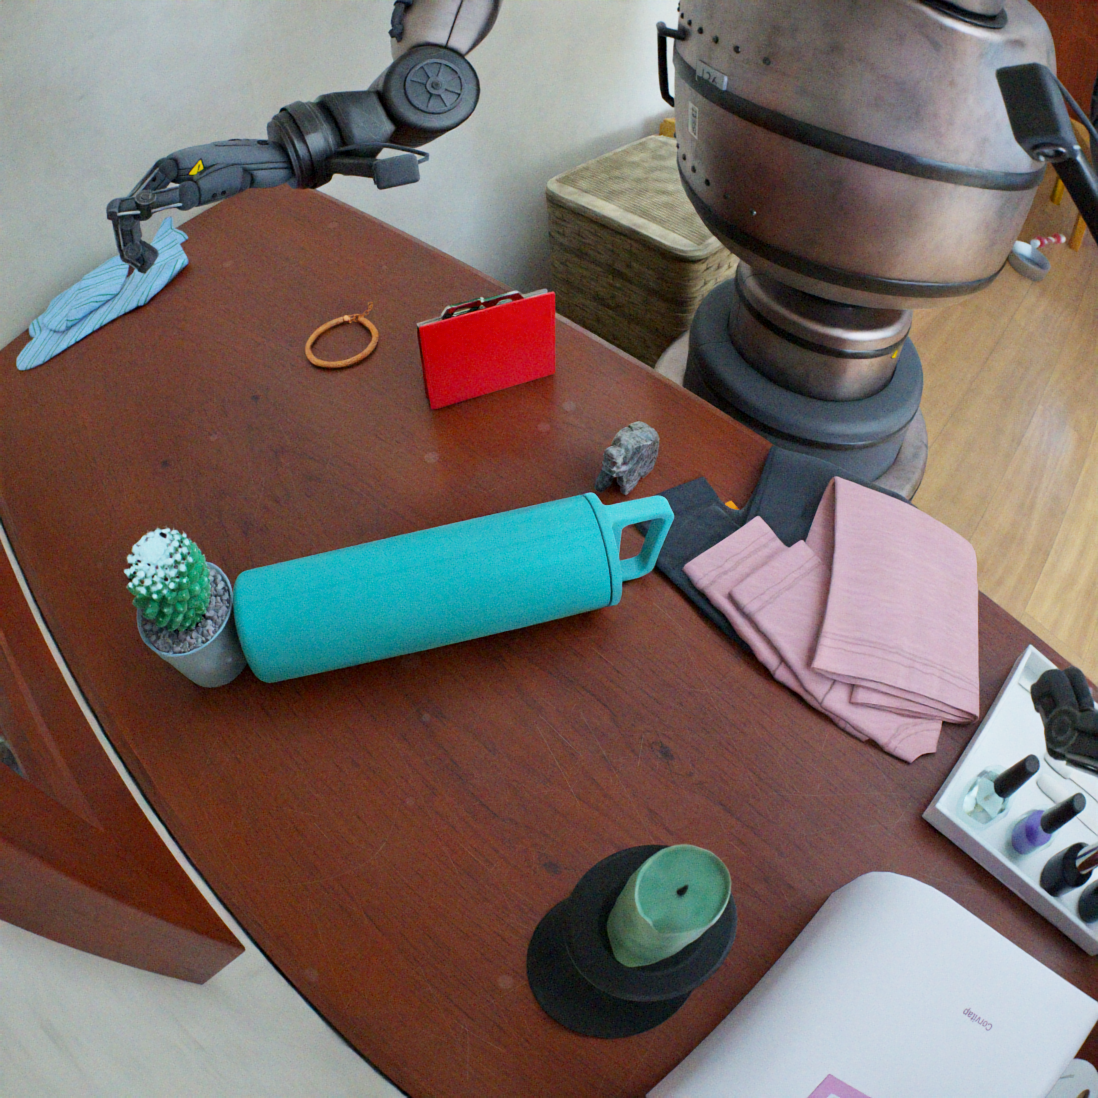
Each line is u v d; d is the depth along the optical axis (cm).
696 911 18.1
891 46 43.8
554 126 129.7
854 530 50.8
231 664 46.9
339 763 45.1
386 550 45.9
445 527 47.5
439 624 45.4
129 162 75.7
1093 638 131.3
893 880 32.6
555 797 43.9
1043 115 13.7
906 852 40.6
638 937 19.0
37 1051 9.3
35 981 12.2
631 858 24.9
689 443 60.0
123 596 51.9
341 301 71.5
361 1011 35.7
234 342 68.6
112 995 16.0
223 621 44.2
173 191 38.4
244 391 64.4
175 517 56.3
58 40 55.2
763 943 38.0
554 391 63.4
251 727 46.3
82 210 74.5
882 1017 27.0
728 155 61.1
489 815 43.3
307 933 38.4
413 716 47.0
